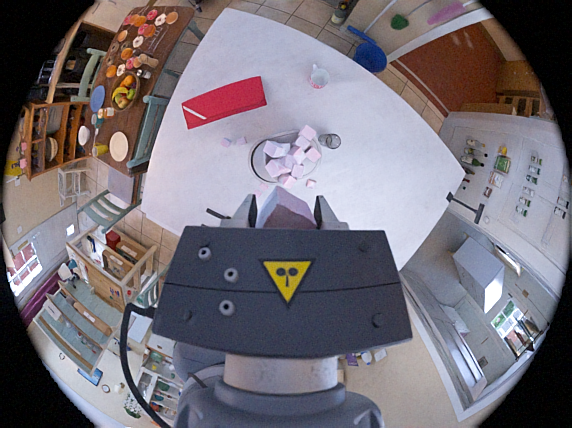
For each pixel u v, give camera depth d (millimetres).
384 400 990
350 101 770
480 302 1753
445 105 1412
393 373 1136
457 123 1276
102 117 698
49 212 1174
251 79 704
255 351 58
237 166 894
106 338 1090
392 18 650
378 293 73
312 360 58
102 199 1191
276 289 75
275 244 91
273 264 84
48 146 816
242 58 675
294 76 723
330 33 1192
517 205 577
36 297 757
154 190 927
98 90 678
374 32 965
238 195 955
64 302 936
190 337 59
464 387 520
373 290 74
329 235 95
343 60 682
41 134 588
